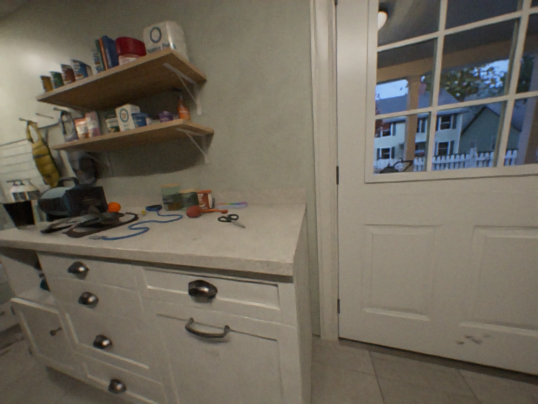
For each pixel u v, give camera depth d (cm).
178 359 60.6
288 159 91.1
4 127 157.2
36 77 132.0
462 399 74.9
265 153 93.9
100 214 77.3
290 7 77.0
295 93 83.6
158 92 103.3
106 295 63.7
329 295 98.9
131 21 100.1
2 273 132.4
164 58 74.2
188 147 106.8
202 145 103.8
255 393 53.0
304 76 81.0
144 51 86.2
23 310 88.3
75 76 91.4
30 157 153.8
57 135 139.0
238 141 96.8
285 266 37.3
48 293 91.6
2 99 149.5
